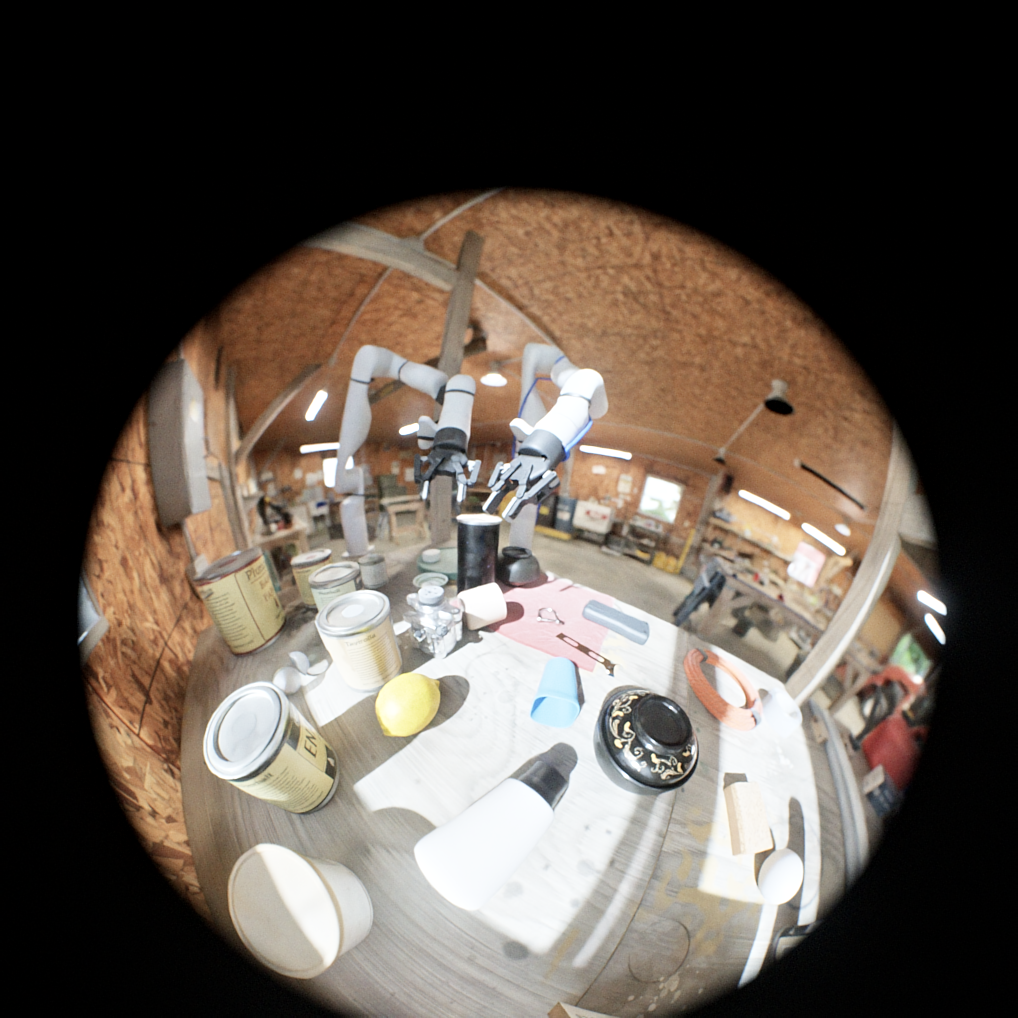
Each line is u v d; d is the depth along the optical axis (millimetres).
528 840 138
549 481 307
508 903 118
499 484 352
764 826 117
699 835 156
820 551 2194
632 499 4801
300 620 417
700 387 921
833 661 218
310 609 457
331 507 4842
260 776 94
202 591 187
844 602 202
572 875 143
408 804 193
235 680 241
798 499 1691
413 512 7074
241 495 1068
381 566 562
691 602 2195
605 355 1004
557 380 338
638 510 4831
